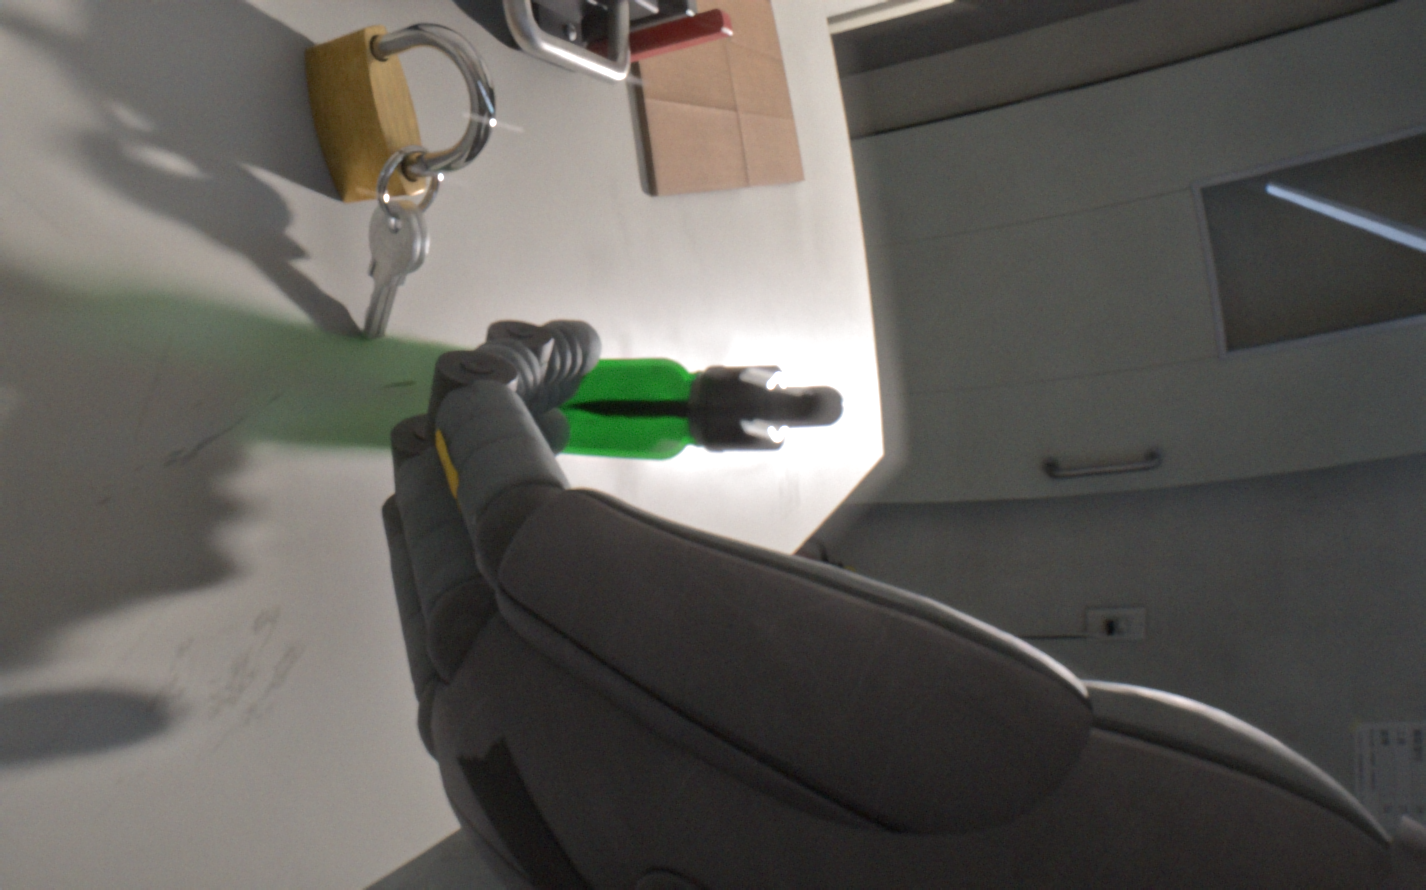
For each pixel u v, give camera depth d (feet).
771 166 1.412
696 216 1.115
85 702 0.339
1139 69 3.872
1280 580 2.626
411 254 0.551
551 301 0.788
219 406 0.479
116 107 0.491
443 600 0.288
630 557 0.227
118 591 0.383
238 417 0.487
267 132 0.579
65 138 0.457
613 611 0.212
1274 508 2.815
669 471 0.880
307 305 0.560
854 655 0.167
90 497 0.394
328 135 0.606
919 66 4.932
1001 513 3.998
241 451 0.479
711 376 0.595
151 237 0.482
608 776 0.187
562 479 0.294
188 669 0.392
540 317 0.766
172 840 0.332
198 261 0.503
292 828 0.388
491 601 0.280
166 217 0.495
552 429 0.547
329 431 0.537
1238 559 2.850
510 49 0.855
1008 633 3.633
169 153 0.511
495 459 0.304
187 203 0.510
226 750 0.384
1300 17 3.193
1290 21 3.235
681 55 1.194
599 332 0.840
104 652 0.361
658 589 0.212
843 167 1.939
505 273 0.744
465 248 0.710
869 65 5.698
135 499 0.414
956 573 4.036
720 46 1.348
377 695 0.482
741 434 0.547
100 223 0.459
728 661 0.182
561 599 0.225
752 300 1.213
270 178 0.569
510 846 0.206
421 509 0.359
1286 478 2.829
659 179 1.024
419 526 0.347
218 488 0.457
